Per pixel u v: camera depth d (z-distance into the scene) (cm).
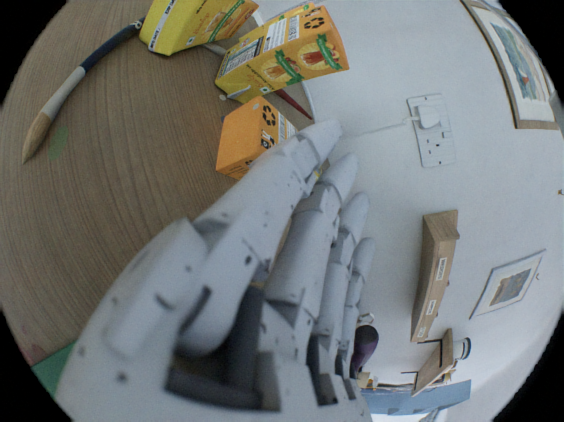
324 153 5.6
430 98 21.4
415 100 23.3
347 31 22.8
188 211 10.0
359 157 34.8
